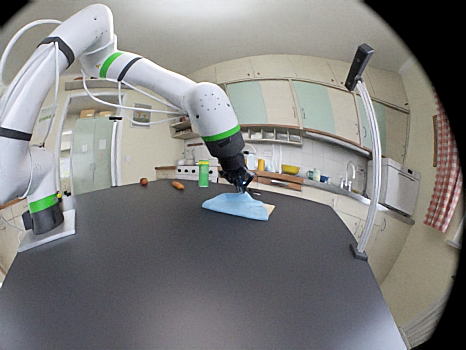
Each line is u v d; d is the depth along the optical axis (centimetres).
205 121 24.7
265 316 9.7
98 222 32.1
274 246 23.1
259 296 12.8
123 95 117.2
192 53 74.9
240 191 44.5
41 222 17.6
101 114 183.1
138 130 158.4
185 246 24.3
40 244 14.9
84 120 152.3
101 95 93.7
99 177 222.5
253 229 30.6
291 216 38.6
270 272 16.6
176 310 11.6
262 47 39.9
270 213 41.4
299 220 35.0
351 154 59.8
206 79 115.2
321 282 11.3
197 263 19.8
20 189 7.6
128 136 150.6
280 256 19.9
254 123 116.3
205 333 8.8
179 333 8.7
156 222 34.1
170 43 50.6
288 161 128.0
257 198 61.7
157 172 197.2
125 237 26.0
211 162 196.1
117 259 18.9
